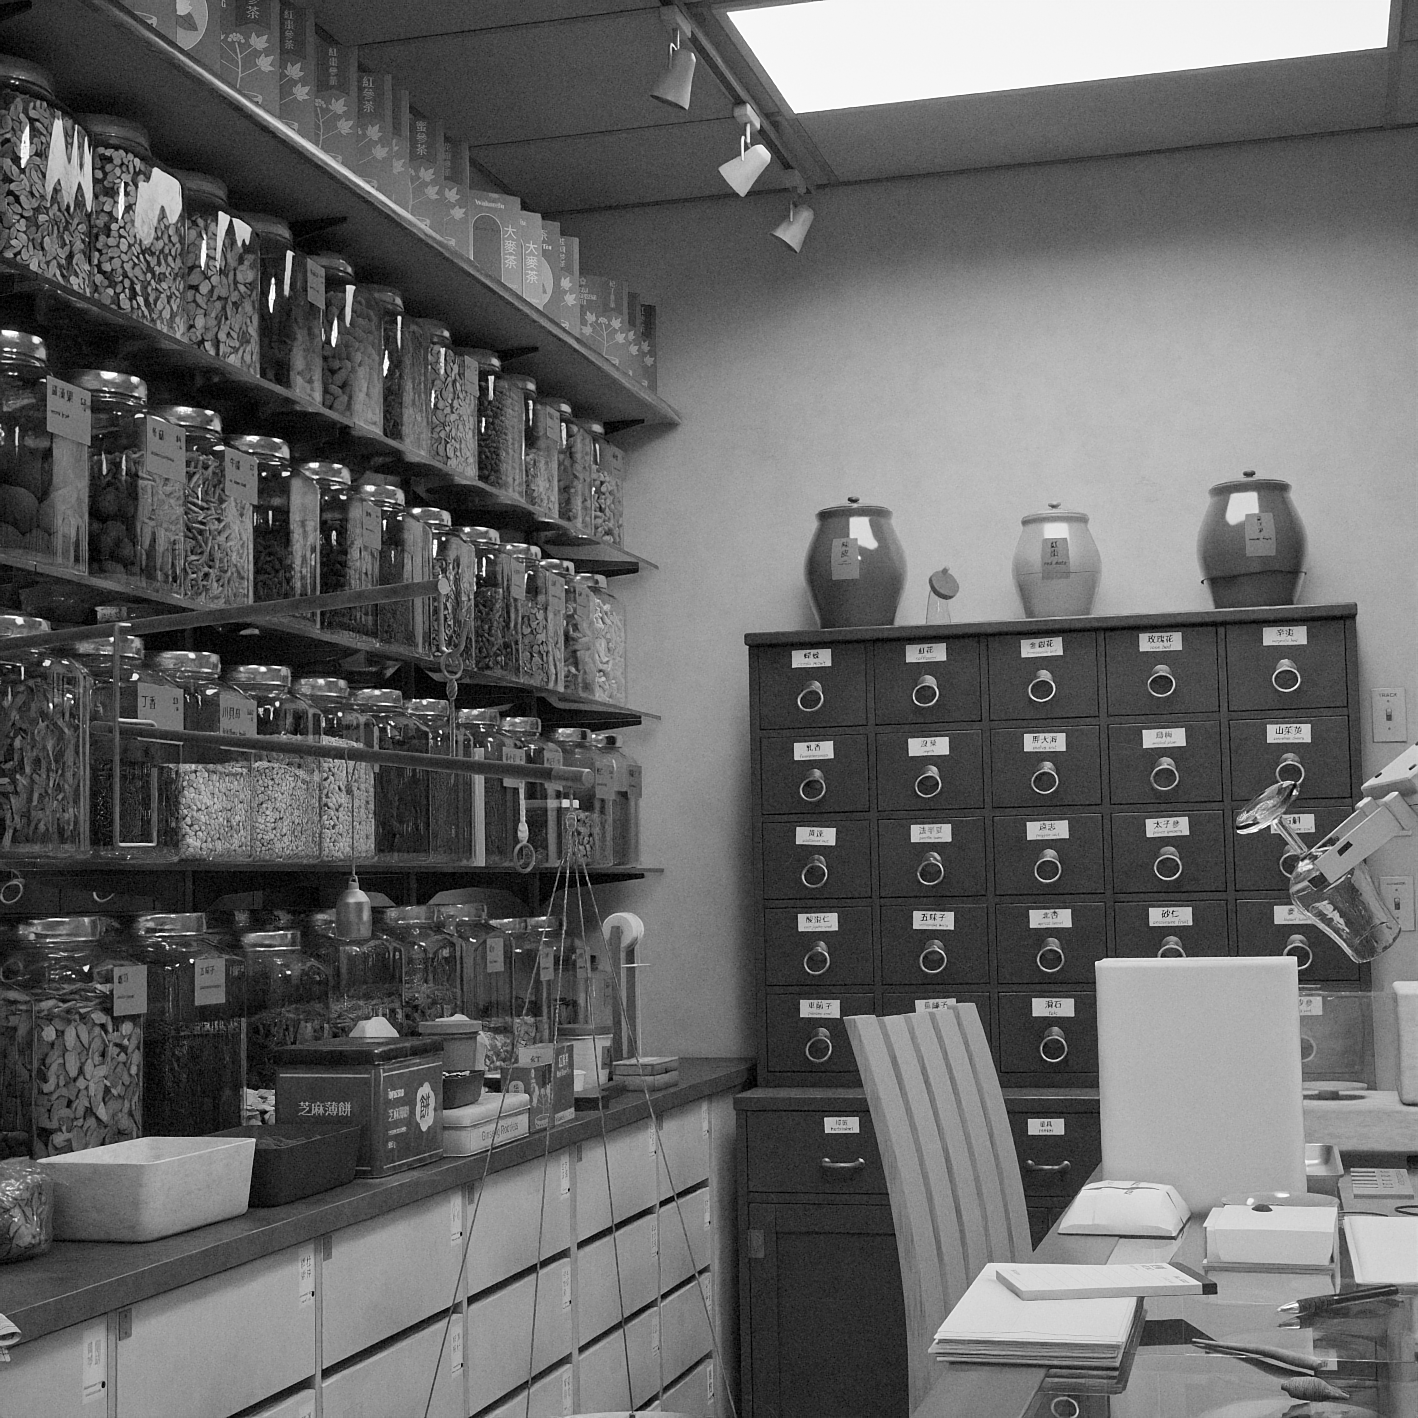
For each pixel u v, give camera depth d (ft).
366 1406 9.411
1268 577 15.047
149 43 9.244
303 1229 8.787
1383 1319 8.312
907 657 15.465
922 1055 12.214
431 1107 10.441
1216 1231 6.309
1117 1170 7.296
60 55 9.379
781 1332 14.757
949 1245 11.838
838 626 15.850
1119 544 16.132
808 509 16.756
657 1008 16.785
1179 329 16.130
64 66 9.503
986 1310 5.388
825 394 16.786
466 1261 10.583
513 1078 11.603
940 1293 11.660
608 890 16.952
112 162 9.622
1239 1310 8.600
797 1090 15.192
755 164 14.639
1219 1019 7.246
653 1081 13.885
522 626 14.521
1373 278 15.799
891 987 15.337
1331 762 14.678
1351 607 14.646
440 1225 10.272
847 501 16.682
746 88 14.799
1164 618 14.957
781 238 15.971
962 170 16.567
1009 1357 5.063
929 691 15.401
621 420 16.897
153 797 5.013
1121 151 16.233
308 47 10.959
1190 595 15.974
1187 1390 11.563
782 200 16.984
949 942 15.252
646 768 16.942
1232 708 14.868
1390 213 15.801
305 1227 8.805
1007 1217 12.512
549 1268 11.703
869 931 15.400
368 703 12.334
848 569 15.737
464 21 13.564
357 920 4.509
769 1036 15.531
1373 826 4.919
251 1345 8.434
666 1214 13.785
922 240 16.676
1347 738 14.663
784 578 16.767
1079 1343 5.023
